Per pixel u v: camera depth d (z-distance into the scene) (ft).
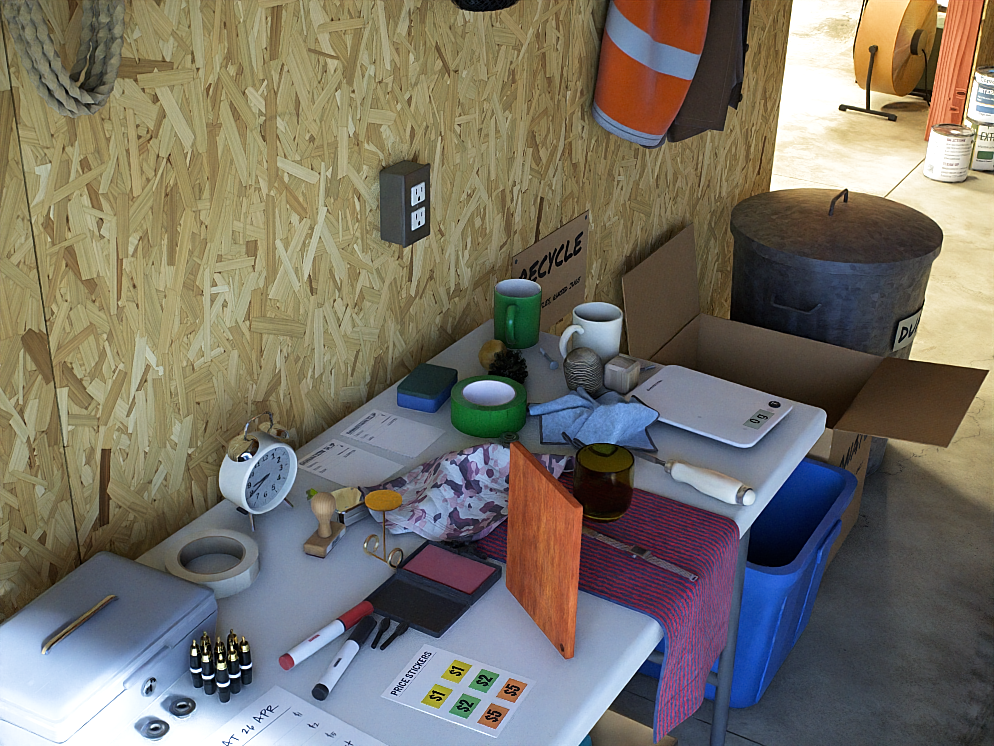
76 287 4.941
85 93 4.312
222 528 5.651
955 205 16.602
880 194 16.899
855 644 8.901
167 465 5.651
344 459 6.167
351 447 6.264
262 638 5.011
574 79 7.993
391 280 6.803
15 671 4.406
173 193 5.259
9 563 5.005
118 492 5.428
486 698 4.741
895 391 9.092
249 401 6.032
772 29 10.791
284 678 4.814
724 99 8.521
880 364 9.534
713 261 10.993
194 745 4.502
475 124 7.128
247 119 5.527
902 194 16.919
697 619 5.437
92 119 4.799
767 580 7.601
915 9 19.524
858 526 10.161
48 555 5.173
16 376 4.799
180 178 5.272
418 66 6.518
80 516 5.272
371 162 6.381
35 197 4.665
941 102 18.630
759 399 6.669
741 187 11.125
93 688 4.356
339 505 5.676
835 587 9.462
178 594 4.796
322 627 5.078
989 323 13.505
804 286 9.865
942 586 9.503
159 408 5.514
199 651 4.693
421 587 5.297
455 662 4.906
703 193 10.384
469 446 6.307
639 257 9.590
